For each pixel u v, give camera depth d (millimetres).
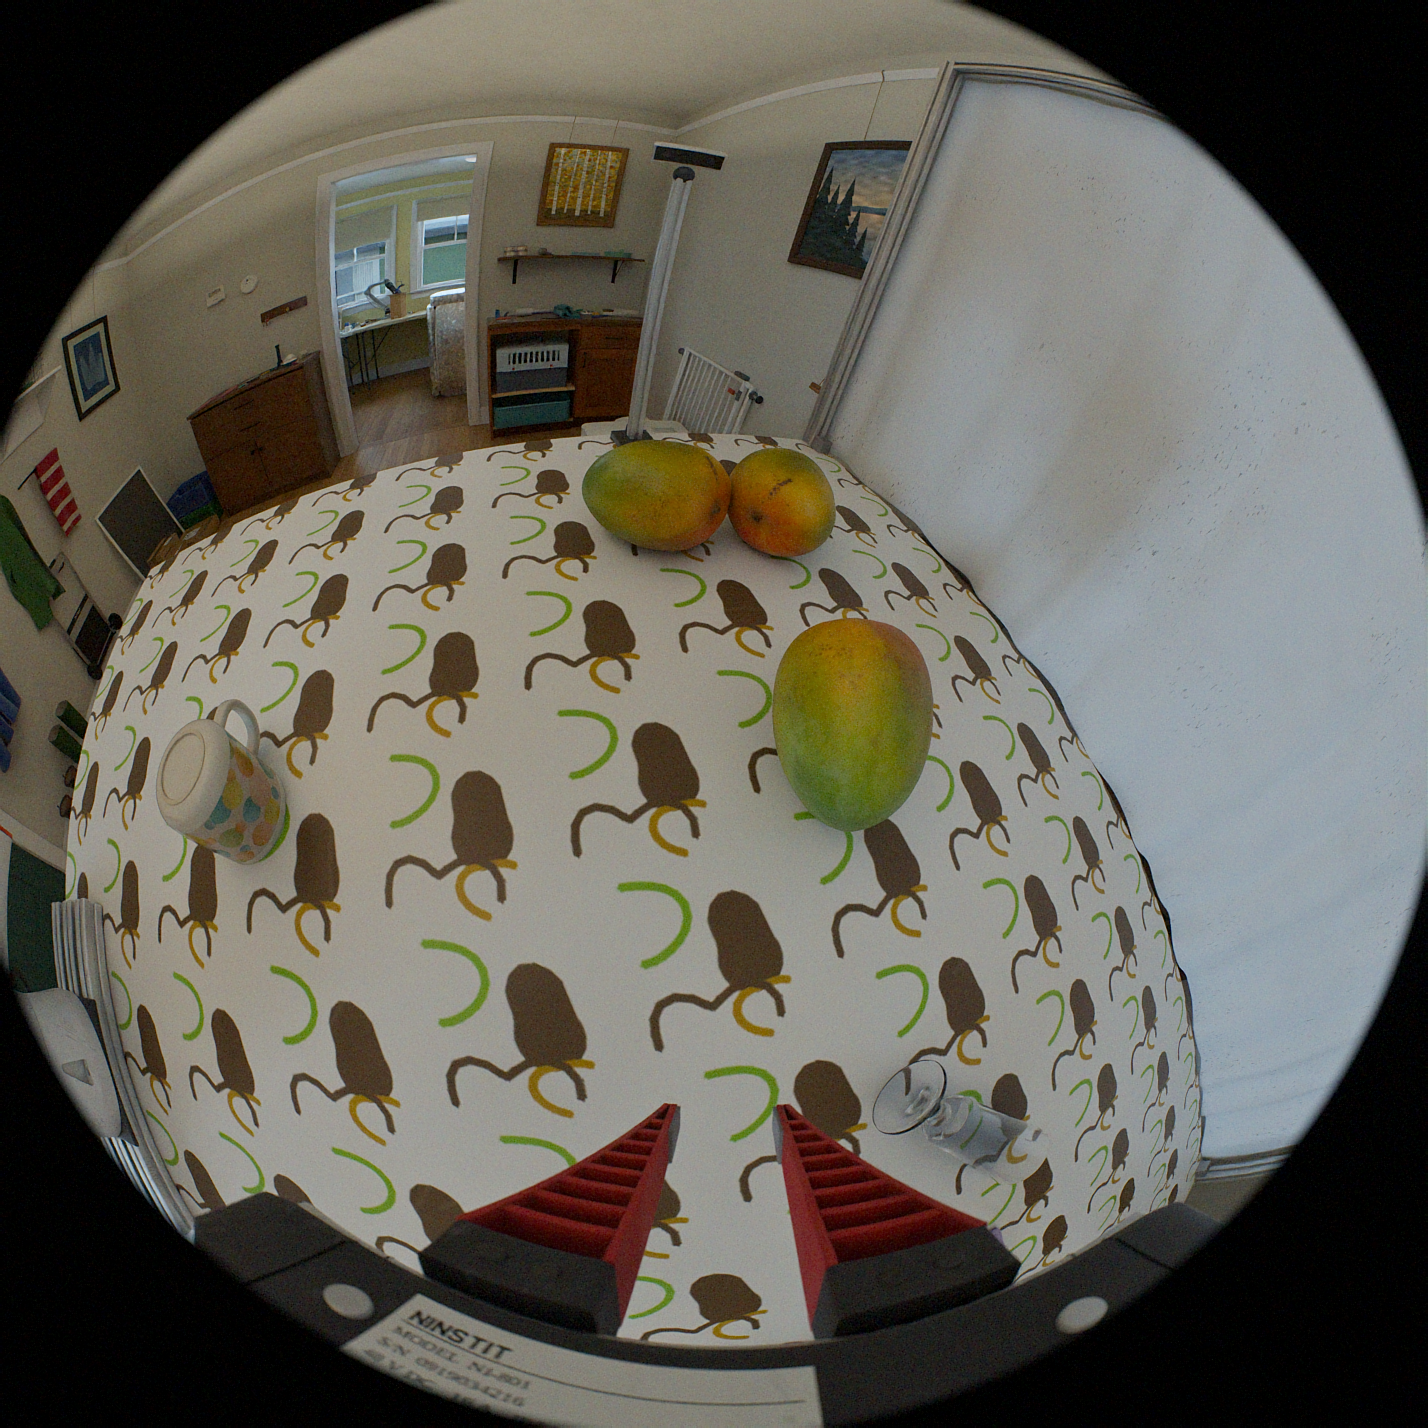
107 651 688
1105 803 391
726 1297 80
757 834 298
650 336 449
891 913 279
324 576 342
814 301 1045
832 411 682
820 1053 214
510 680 326
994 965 262
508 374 1970
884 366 566
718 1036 214
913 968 256
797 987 240
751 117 631
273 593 315
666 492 358
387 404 2571
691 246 1441
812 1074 204
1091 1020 228
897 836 317
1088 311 224
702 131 863
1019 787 373
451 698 305
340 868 213
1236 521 178
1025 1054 212
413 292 2424
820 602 457
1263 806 182
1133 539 314
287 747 243
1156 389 205
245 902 169
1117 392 253
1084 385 295
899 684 235
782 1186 151
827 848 301
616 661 357
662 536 389
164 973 94
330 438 1775
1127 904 311
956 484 543
